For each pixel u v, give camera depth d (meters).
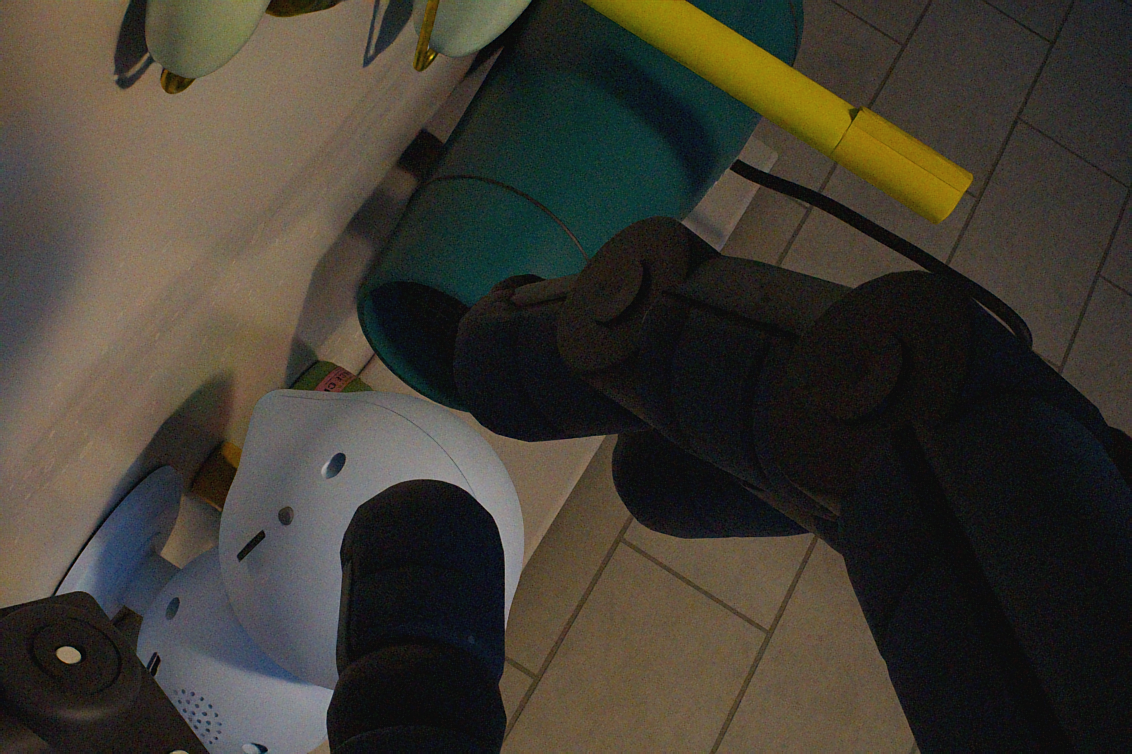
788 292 0.121
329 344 0.541
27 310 0.259
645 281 0.134
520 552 0.379
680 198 0.478
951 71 0.896
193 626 0.389
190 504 0.482
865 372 0.107
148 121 0.259
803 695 0.658
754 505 0.153
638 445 0.164
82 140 0.239
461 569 0.167
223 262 0.353
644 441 0.163
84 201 0.254
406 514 0.169
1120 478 0.099
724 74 0.424
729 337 0.121
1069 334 0.817
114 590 0.405
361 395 0.377
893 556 0.097
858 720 0.660
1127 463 0.117
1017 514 0.093
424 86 0.438
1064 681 0.084
